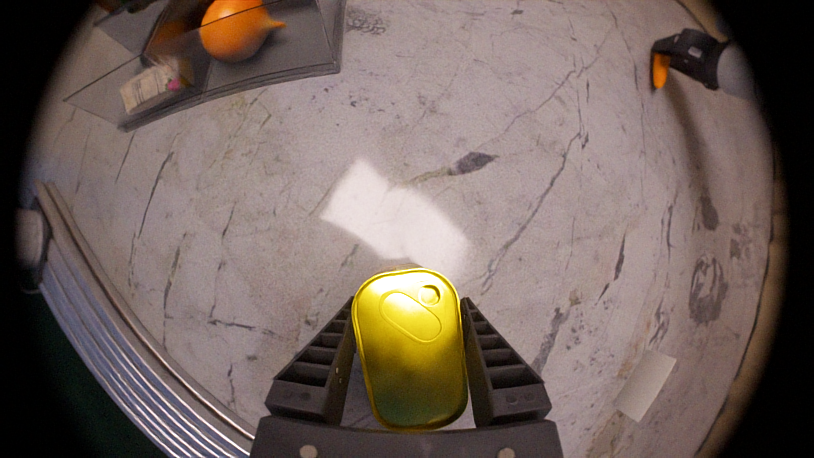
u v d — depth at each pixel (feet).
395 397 0.449
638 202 0.766
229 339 0.694
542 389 0.279
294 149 0.732
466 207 0.739
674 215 0.774
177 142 0.720
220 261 0.707
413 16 0.772
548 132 0.762
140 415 0.528
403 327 0.457
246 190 0.721
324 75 0.746
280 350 0.700
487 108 0.758
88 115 0.706
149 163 0.711
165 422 0.546
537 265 0.738
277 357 0.698
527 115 0.763
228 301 0.701
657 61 0.755
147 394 0.538
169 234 0.703
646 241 0.759
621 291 0.745
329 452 0.201
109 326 0.543
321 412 0.266
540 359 0.723
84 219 0.682
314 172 0.730
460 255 0.732
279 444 0.201
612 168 0.767
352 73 0.751
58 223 0.569
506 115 0.760
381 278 0.461
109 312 0.561
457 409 0.451
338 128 0.739
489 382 0.304
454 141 0.748
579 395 0.720
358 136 0.740
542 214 0.746
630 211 0.762
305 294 0.712
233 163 0.724
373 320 0.456
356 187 0.732
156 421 0.531
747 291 0.787
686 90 0.831
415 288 0.456
